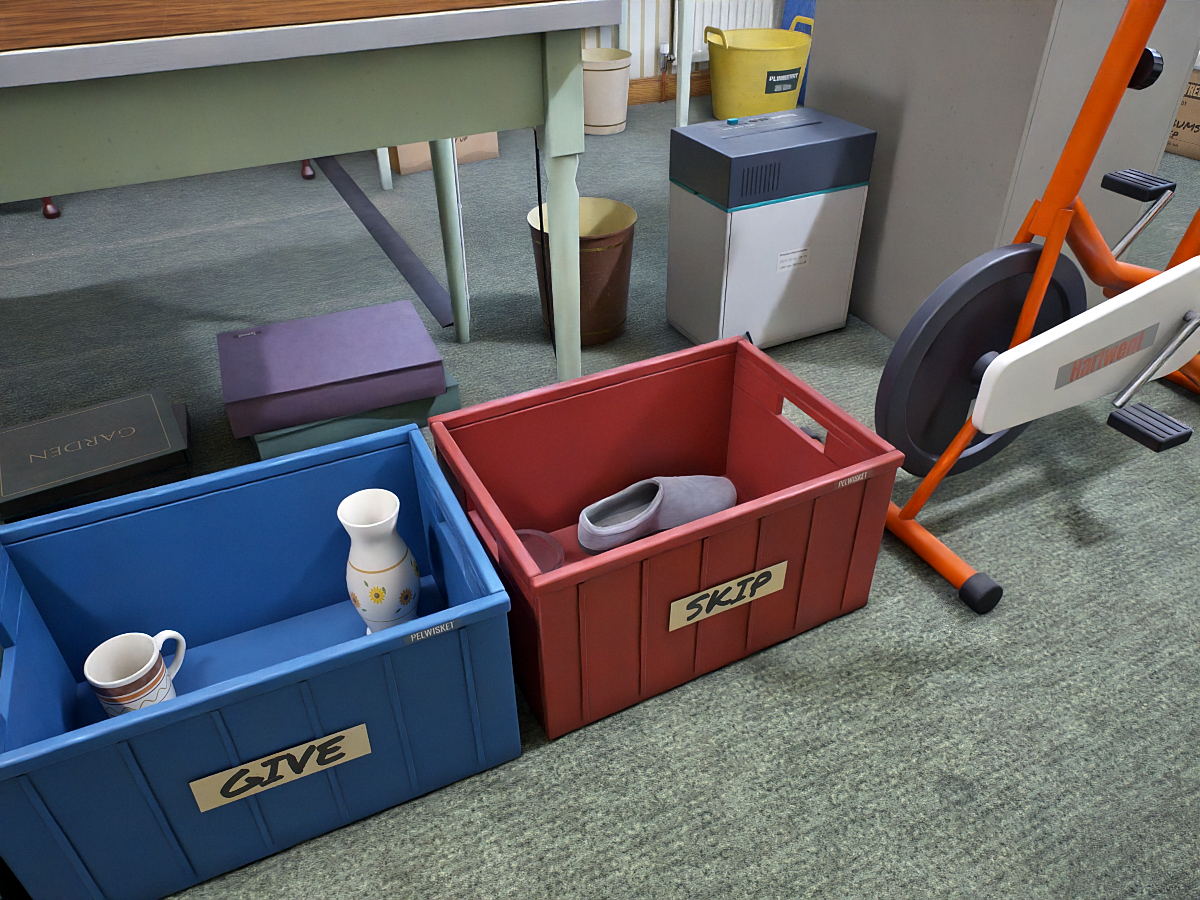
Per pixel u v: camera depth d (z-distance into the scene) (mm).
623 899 917
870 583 1228
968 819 986
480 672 947
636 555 964
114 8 854
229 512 1110
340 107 1029
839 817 990
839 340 1914
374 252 2353
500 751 1034
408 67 1040
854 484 1090
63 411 1716
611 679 1066
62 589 1068
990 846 959
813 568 1144
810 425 1642
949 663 1170
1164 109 1626
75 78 862
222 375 1527
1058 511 1427
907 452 1320
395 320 1692
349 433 1580
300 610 1239
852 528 1137
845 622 1233
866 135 1701
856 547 1159
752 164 1616
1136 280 1335
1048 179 1582
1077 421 1642
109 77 913
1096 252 1258
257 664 1169
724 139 1679
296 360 1567
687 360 1327
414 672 905
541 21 1035
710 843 966
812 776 1033
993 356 1292
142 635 1091
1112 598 1265
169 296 2143
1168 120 1648
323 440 1561
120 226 2536
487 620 910
